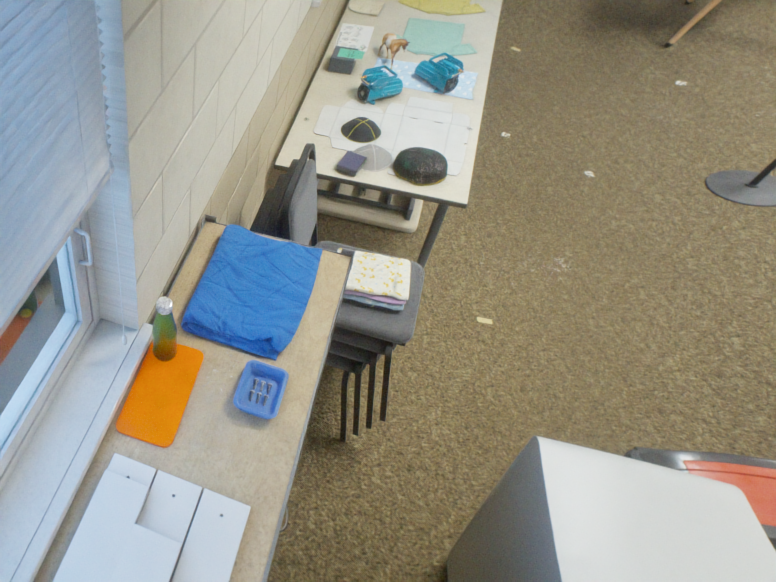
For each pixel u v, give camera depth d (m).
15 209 1.013
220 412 1.575
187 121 1.632
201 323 1.706
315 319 1.747
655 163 3.910
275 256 1.864
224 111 1.952
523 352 3.100
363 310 2.429
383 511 2.639
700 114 4.173
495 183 3.873
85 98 1.135
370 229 3.676
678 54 4.601
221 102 1.891
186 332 1.738
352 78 3.351
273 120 2.776
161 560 1.330
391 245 3.588
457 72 3.121
